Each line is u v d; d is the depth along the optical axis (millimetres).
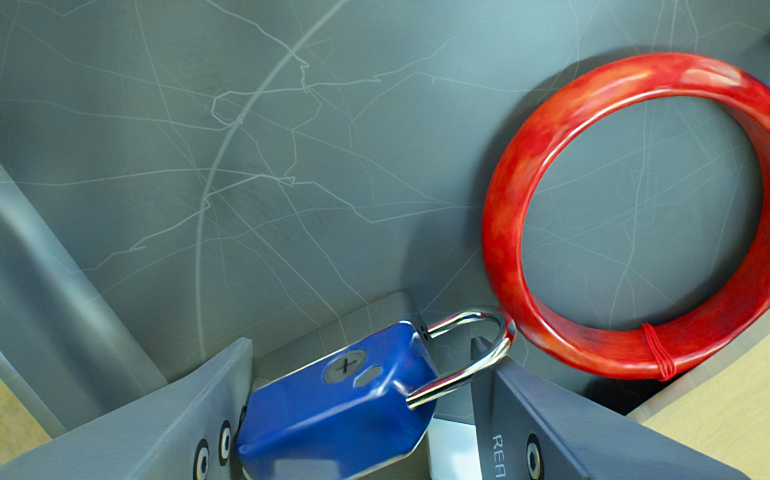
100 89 141
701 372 148
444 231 154
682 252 157
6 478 86
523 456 115
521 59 141
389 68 141
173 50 138
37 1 134
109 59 139
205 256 155
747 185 152
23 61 139
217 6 136
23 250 149
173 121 144
